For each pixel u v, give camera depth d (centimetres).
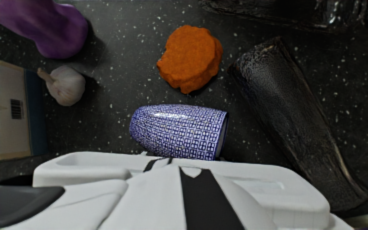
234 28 30.0
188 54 26.2
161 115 22.4
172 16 31.3
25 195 6.6
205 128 20.0
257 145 27.4
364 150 26.0
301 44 28.7
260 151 27.3
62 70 27.5
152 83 30.2
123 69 31.0
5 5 21.8
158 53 30.7
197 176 6.7
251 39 29.5
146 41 31.2
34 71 32.5
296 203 10.7
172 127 21.0
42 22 24.8
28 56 33.0
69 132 30.4
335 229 10.7
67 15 29.1
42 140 29.7
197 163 16.2
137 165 14.6
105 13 32.6
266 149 27.2
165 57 26.9
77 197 6.1
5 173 30.6
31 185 27.2
